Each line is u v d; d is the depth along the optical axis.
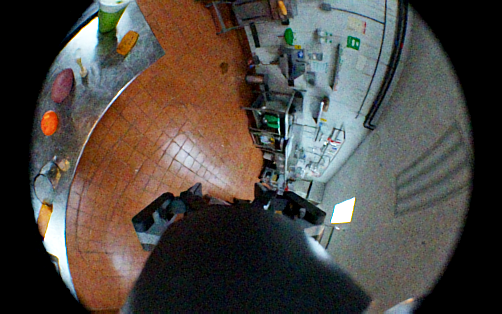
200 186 0.148
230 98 1.925
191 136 1.476
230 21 1.144
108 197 0.619
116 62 0.123
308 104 2.287
